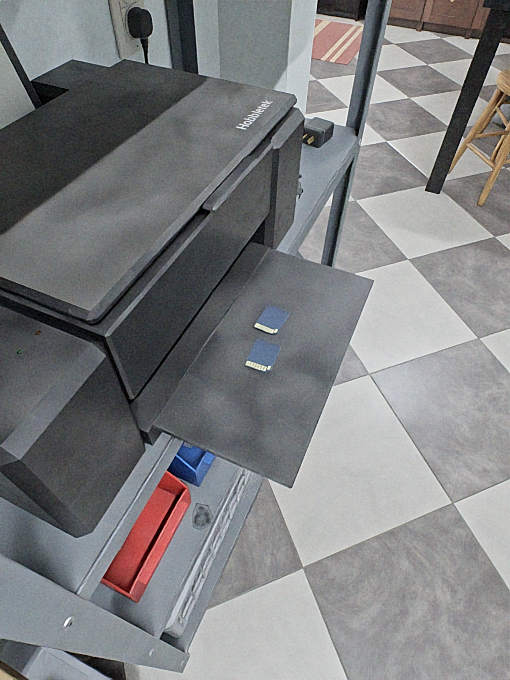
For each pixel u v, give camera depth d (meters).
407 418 1.288
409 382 1.368
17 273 0.263
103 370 0.252
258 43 0.842
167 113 0.399
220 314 0.422
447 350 1.452
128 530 0.346
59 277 0.261
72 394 0.233
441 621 0.969
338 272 0.457
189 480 0.679
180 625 0.808
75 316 0.248
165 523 0.647
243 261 0.471
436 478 1.176
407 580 1.019
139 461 0.358
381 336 1.484
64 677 0.891
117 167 0.340
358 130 0.728
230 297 0.436
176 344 0.397
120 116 0.394
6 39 0.424
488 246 1.800
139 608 0.582
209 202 0.318
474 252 1.774
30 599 0.243
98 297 0.251
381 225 1.875
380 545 1.066
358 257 1.740
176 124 0.386
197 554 0.632
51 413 0.224
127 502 0.337
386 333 1.493
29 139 0.364
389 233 1.842
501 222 1.906
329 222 0.888
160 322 0.305
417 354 1.439
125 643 0.445
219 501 0.673
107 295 0.254
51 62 0.538
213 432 0.339
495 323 1.532
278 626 0.957
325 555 1.049
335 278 0.451
